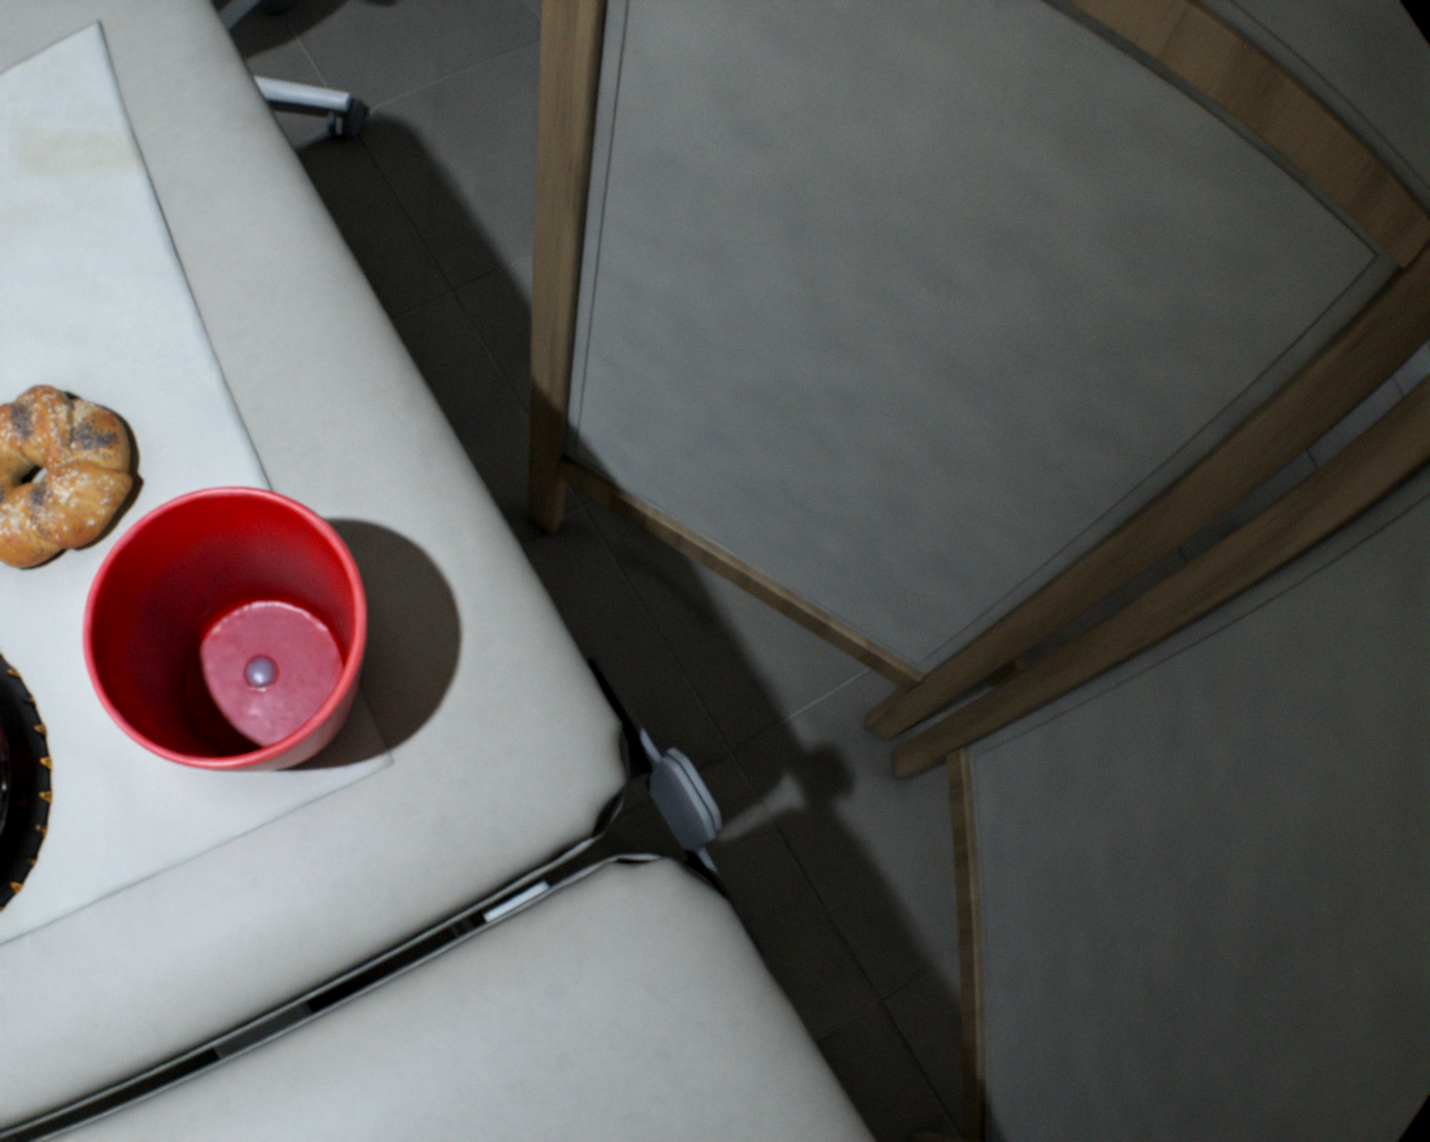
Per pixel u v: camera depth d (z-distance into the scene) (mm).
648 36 557
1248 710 586
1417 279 360
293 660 509
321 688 507
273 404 553
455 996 483
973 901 995
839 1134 476
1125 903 724
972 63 456
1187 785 652
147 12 630
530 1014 479
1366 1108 377
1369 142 334
